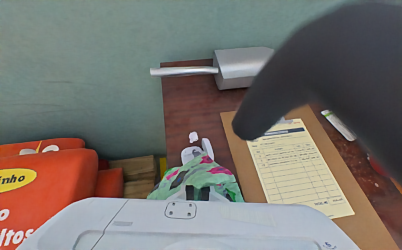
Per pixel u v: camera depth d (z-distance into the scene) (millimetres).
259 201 309
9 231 416
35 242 86
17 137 778
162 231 106
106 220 114
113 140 931
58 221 106
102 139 905
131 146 1022
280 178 331
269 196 313
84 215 118
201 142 371
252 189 319
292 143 371
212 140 374
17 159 526
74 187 479
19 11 389
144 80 614
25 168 497
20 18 400
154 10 430
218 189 303
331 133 390
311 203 309
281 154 357
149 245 98
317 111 422
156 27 465
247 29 511
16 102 608
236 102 431
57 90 591
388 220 300
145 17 440
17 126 715
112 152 1049
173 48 525
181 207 131
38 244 85
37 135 788
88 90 612
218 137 378
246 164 344
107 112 729
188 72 411
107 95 647
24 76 527
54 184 475
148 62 553
